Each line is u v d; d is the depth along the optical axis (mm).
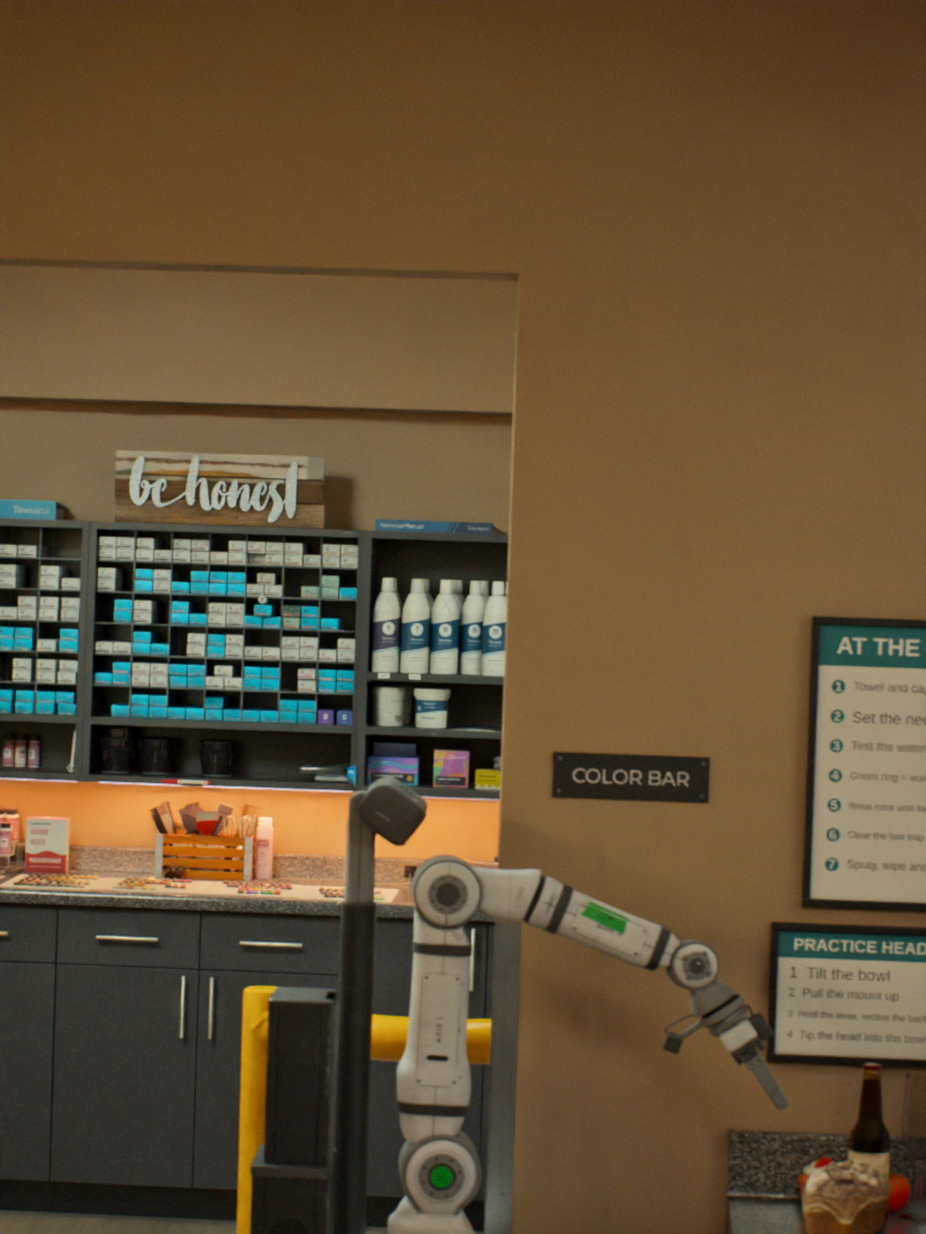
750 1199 4747
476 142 4782
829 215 4758
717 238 4767
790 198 4761
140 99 4806
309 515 8953
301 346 9010
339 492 9181
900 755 4759
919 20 4747
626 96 4770
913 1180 4752
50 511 8985
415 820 4541
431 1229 4420
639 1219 4796
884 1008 4766
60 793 9235
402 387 8998
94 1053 8639
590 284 4777
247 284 9014
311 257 4797
